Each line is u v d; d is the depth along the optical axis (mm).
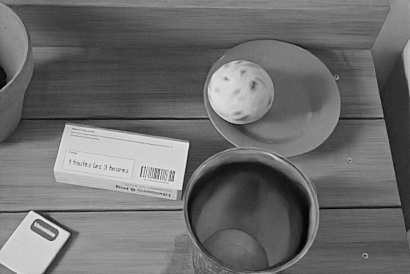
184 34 743
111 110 722
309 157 712
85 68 744
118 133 681
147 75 746
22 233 646
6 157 687
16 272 630
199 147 708
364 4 722
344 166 710
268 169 572
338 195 693
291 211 579
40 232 648
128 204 673
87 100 725
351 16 729
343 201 691
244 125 715
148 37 745
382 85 877
